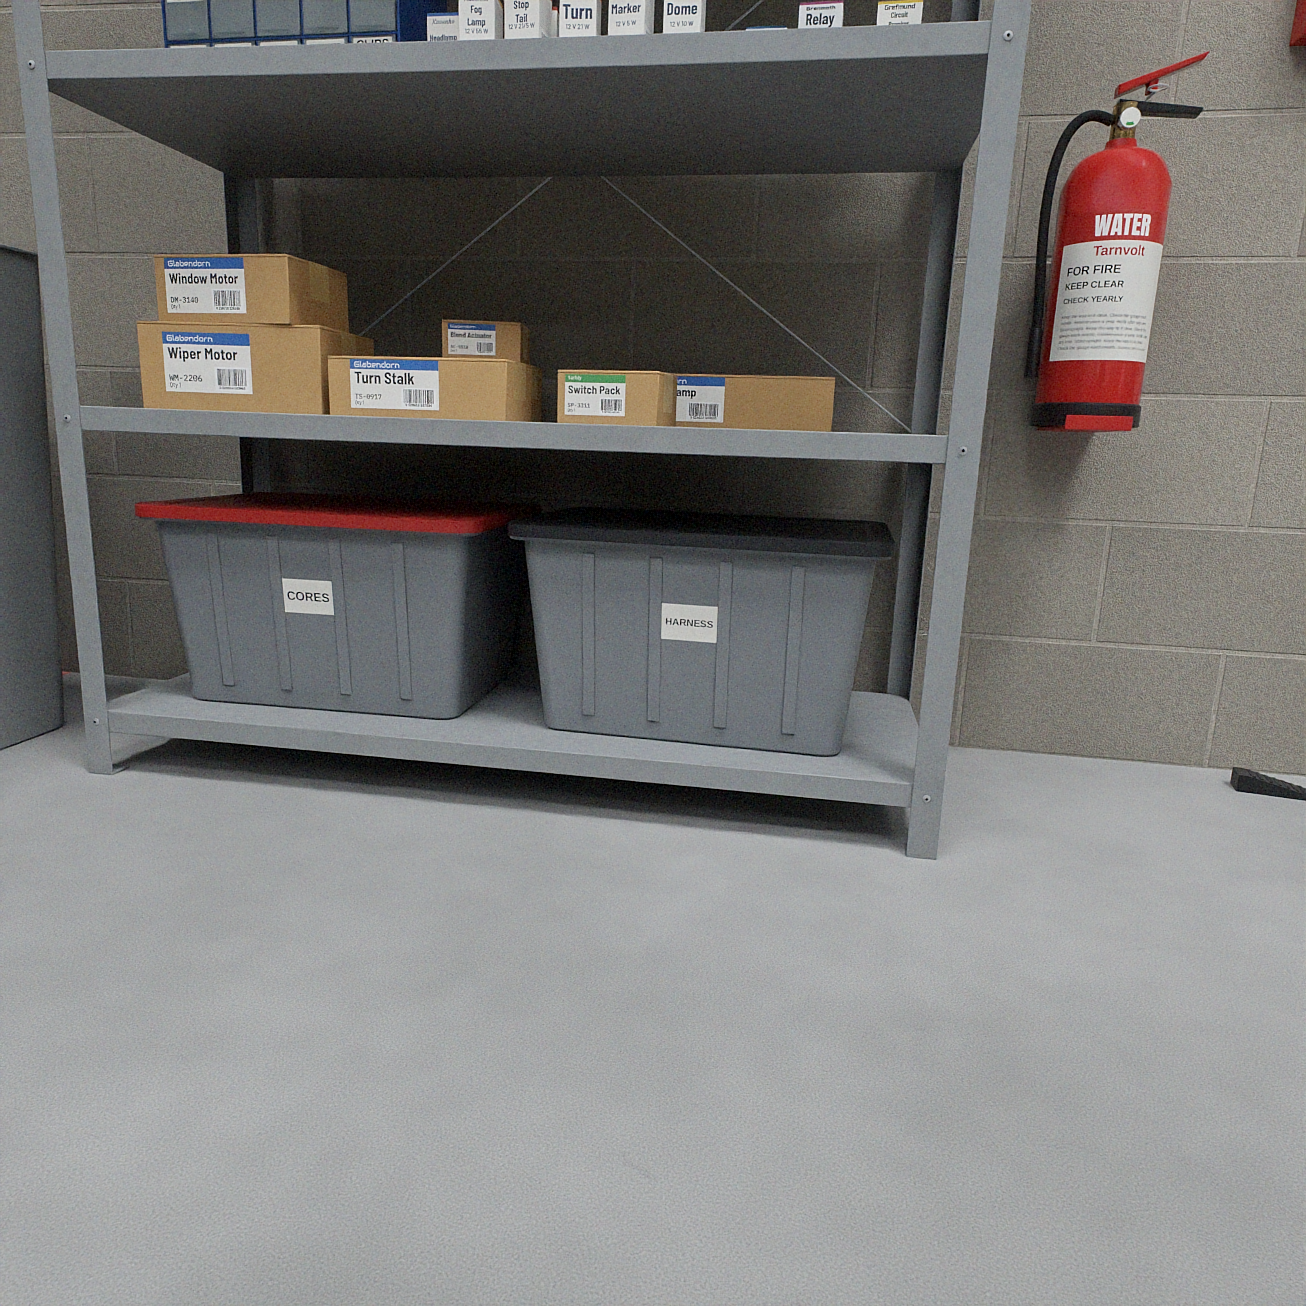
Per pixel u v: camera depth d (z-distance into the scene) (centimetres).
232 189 164.6
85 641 136.5
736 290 158.7
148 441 182.9
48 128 121.9
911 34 103.3
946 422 157.2
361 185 166.0
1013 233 149.8
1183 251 146.3
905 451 112.0
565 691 134.1
